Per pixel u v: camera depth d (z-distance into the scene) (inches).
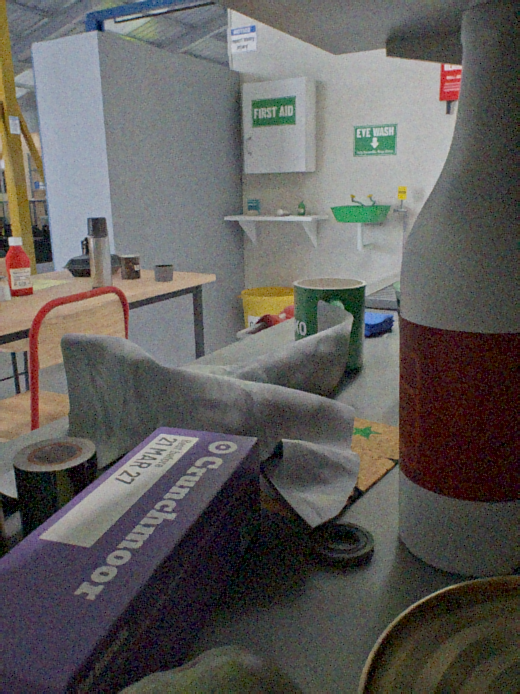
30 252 173.96
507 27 10.41
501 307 10.72
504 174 10.77
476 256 10.67
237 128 150.17
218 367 25.26
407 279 11.90
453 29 18.45
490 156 10.86
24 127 168.92
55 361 60.49
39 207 567.27
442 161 129.34
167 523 10.37
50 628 7.94
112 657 7.99
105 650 7.81
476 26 10.66
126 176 117.87
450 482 11.95
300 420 18.09
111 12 369.70
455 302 10.99
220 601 11.91
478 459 11.60
